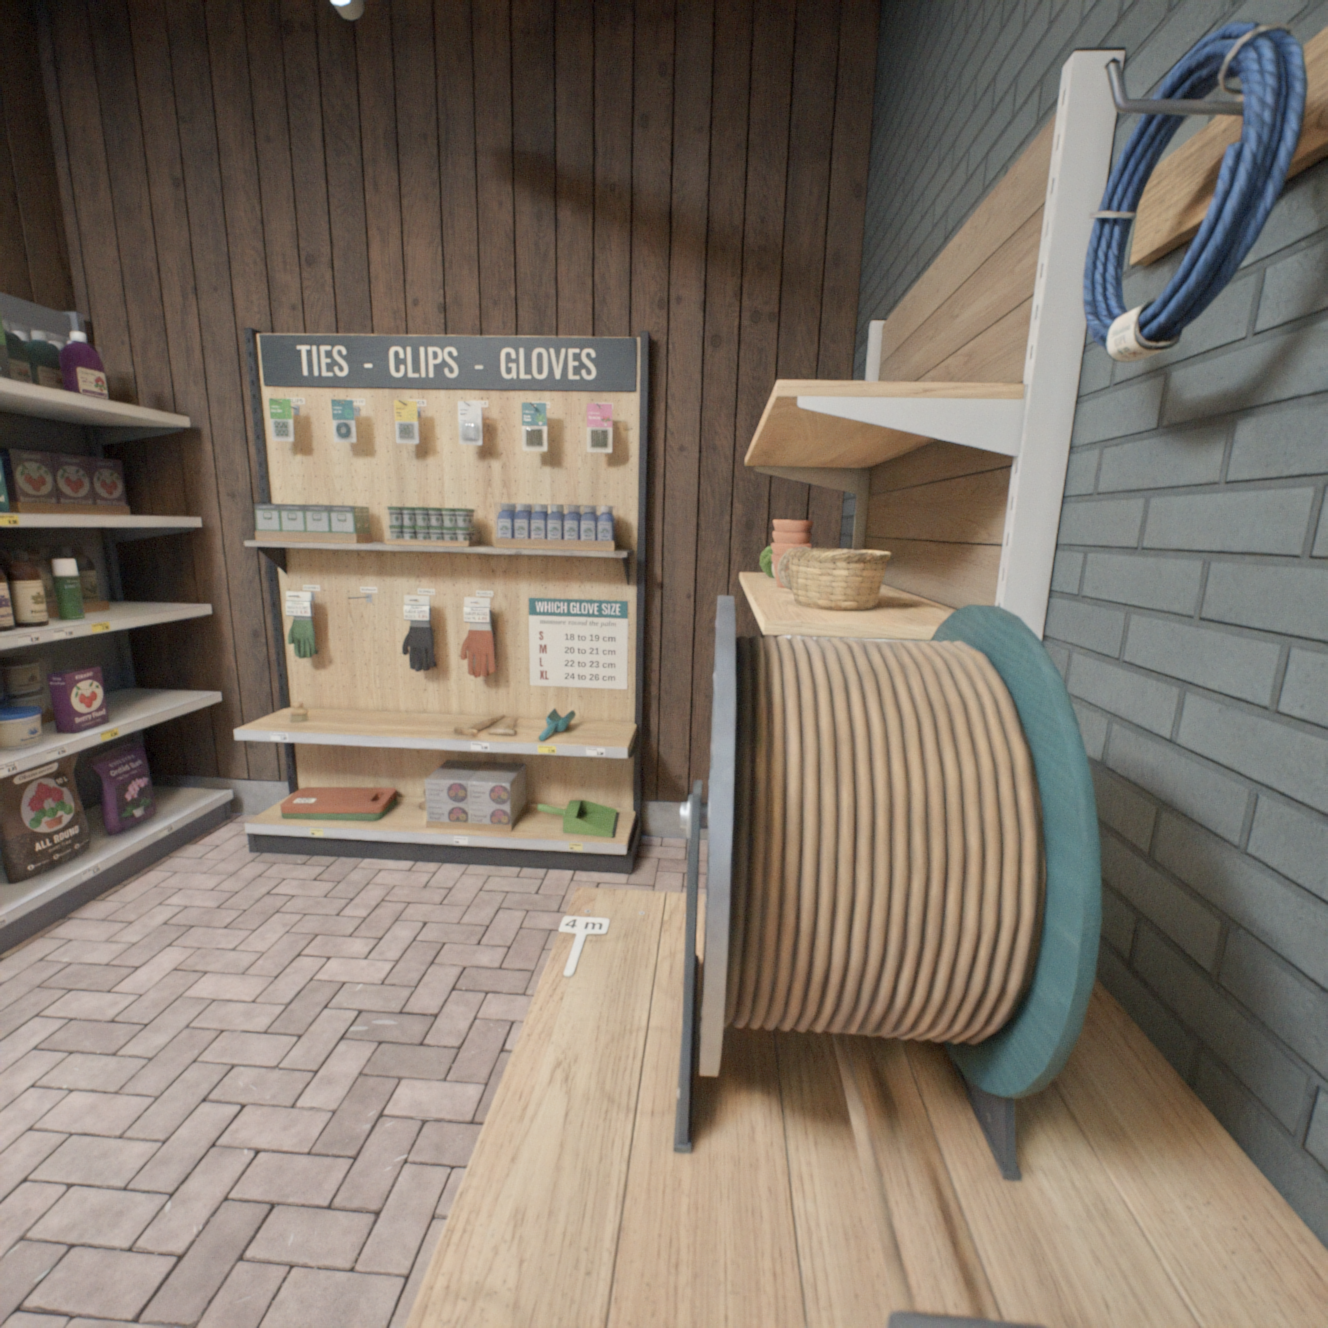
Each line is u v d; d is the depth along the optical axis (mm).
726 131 2340
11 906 2021
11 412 2336
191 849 2677
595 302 2482
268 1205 1306
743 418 2529
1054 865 450
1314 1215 516
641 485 2597
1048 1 1038
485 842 2550
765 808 471
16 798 2129
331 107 2409
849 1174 548
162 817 2637
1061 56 989
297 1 2347
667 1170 548
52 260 2508
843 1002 490
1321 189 546
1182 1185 546
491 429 2560
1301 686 546
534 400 2528
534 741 2484
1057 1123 601
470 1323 440
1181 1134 593
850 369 2469
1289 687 557
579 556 2636
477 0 2310
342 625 2759
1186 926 665
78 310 2612
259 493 2712
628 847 2578
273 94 2413
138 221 2531
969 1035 514
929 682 524
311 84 2397
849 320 2436
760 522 2602
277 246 2517
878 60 2252
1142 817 738
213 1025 1761
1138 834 744
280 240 2512
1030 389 907
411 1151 1427
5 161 2334
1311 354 549
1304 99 467
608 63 2323
